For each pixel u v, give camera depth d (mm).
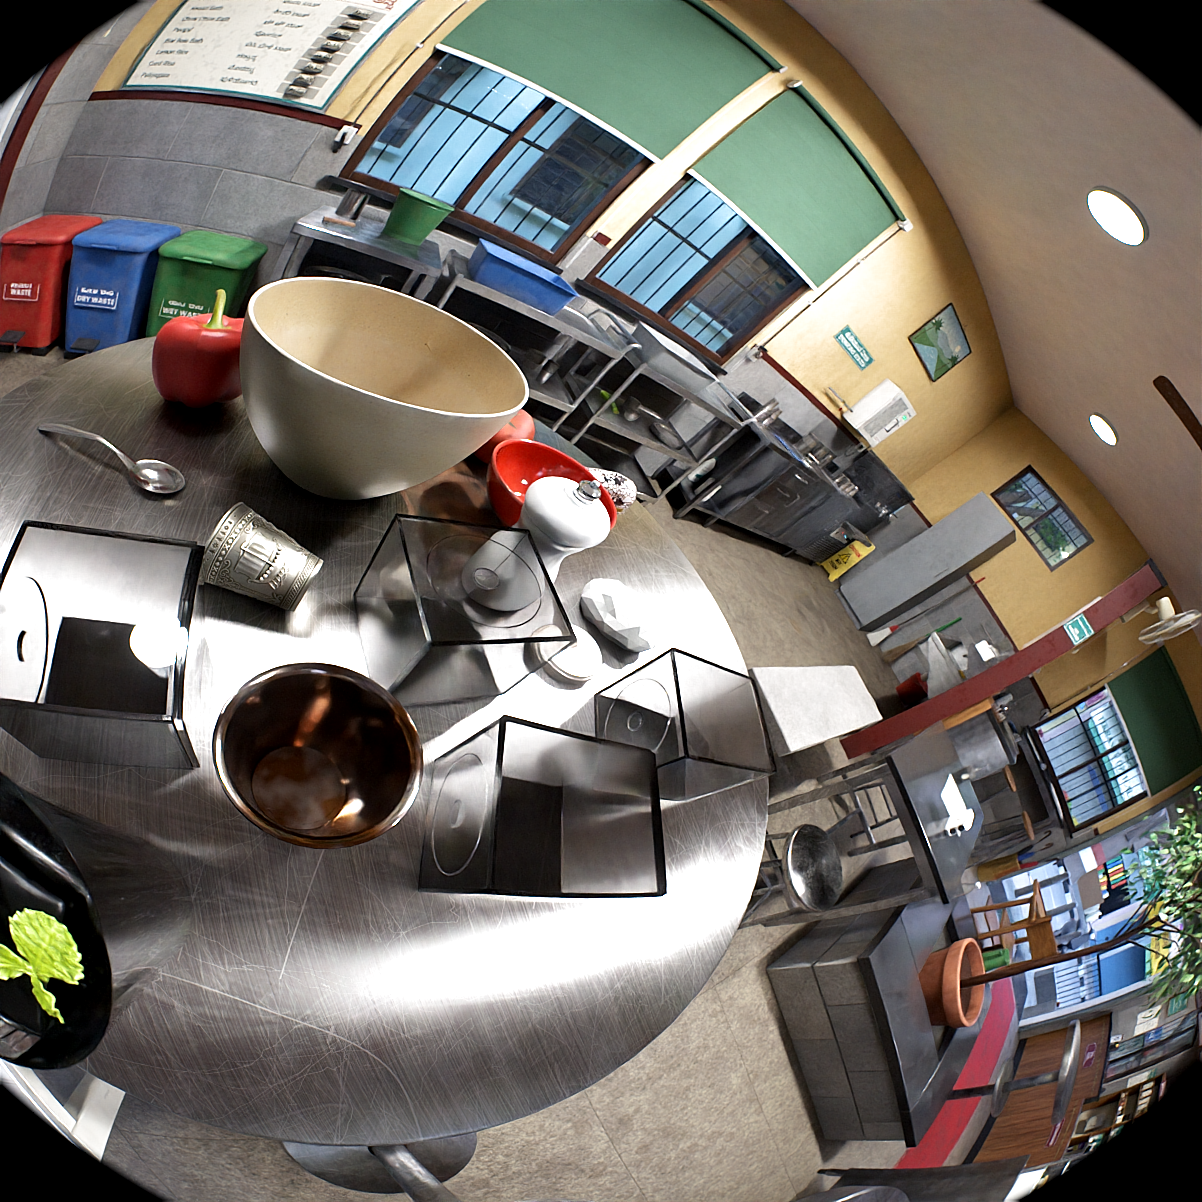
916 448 3821
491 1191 307
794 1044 1033
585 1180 408
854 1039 889
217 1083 55
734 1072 878
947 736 1778
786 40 690
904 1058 720
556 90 967
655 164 1381
